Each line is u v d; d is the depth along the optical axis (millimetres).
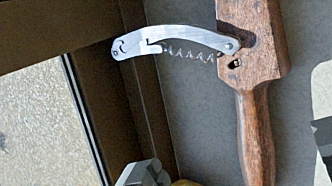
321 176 260
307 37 222
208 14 257
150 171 121
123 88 330
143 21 291
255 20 209
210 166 328
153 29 245
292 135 260
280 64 215
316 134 87
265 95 240
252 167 262
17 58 186
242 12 212
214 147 314
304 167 266
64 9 216
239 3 211
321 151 82
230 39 217
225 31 225
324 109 236
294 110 250
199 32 226
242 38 220
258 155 254
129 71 319
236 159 304
